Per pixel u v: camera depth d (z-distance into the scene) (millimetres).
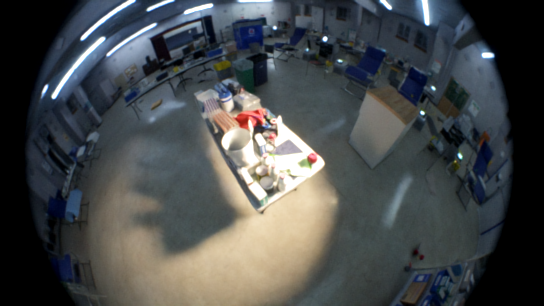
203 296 910
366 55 2584
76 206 853
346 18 6700
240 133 892
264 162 891
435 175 1429
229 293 965
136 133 2739
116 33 2109
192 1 3613
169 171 1929
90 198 1513
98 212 1346
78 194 1041
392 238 1102
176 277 1010
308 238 1307
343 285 922
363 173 1698
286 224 1423
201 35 7249
